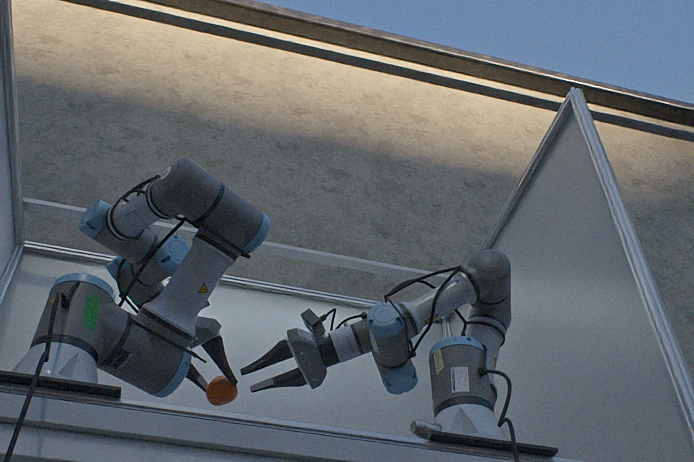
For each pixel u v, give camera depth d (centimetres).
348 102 331.0
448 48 355.3
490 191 312.9
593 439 140.2
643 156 364.2
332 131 313.3
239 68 327.4
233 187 274.2
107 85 296.0
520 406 172.4
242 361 202.1
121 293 133.4
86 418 85.9
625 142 369.0
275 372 202.5
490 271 129.3
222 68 324.1
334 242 268.1
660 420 122.0
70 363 94.6
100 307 103.4
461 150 328.0
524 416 169.5
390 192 295.5
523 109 365.6
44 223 239.9
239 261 250.2
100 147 270.7
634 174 350.9
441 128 335.8
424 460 94.1
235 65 328.2
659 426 122.0
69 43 308.3
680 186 354.1
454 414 106.3
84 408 86.7
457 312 134.9
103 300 104.5
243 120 302.9
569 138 173.4
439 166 315.7
